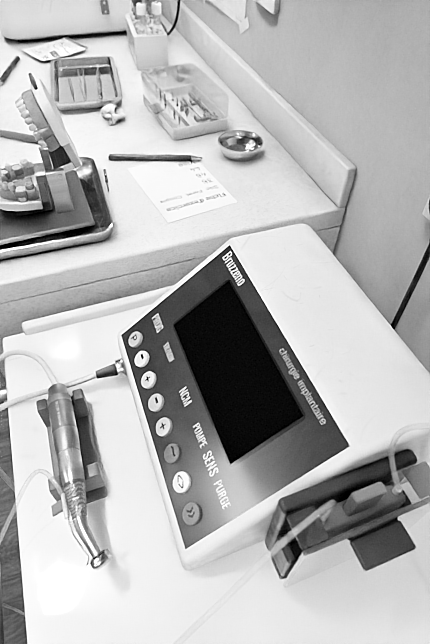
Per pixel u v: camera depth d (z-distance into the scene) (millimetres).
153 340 464
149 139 732
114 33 1053
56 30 989
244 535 349
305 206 621
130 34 982
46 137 501
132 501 415
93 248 554
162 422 411
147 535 396
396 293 572
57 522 402
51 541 392
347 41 538
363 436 318
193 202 620
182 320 451
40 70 904
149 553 387
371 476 318
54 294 550
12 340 534
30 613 357
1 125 752
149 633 350
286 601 366
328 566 384
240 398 379
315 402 342
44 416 437
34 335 539
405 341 579
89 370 508
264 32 717
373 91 518
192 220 595
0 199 552
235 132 718
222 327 419
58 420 410
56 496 396
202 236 574
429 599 369
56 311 571
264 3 673
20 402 480
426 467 443
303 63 637
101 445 450
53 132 500
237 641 348
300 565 360
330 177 617
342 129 591
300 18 616
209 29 908
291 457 336
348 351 367
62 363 514
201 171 673
